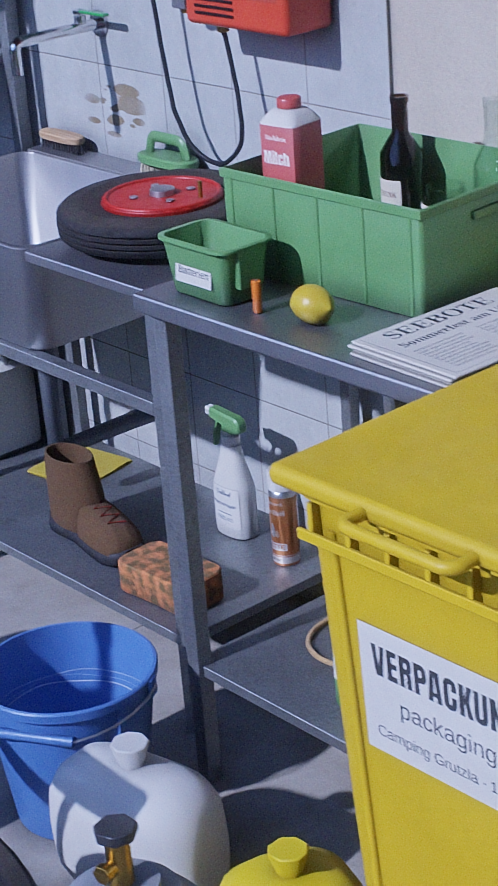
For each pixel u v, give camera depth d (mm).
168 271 3006
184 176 3232
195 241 2803
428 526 1935
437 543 1924
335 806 3034
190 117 3470
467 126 2955
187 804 2692
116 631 3099
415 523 1946
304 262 2737
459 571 1869
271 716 3296
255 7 3068
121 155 3675
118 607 3344
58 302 3259
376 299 2650
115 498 3746
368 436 2150
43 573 3864
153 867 2225
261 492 3679
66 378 3211
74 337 3312
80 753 2806
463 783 2082
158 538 3568
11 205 3781
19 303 3251
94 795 2738
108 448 3977
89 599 3745
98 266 3057
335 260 2686
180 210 3065
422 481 2029
